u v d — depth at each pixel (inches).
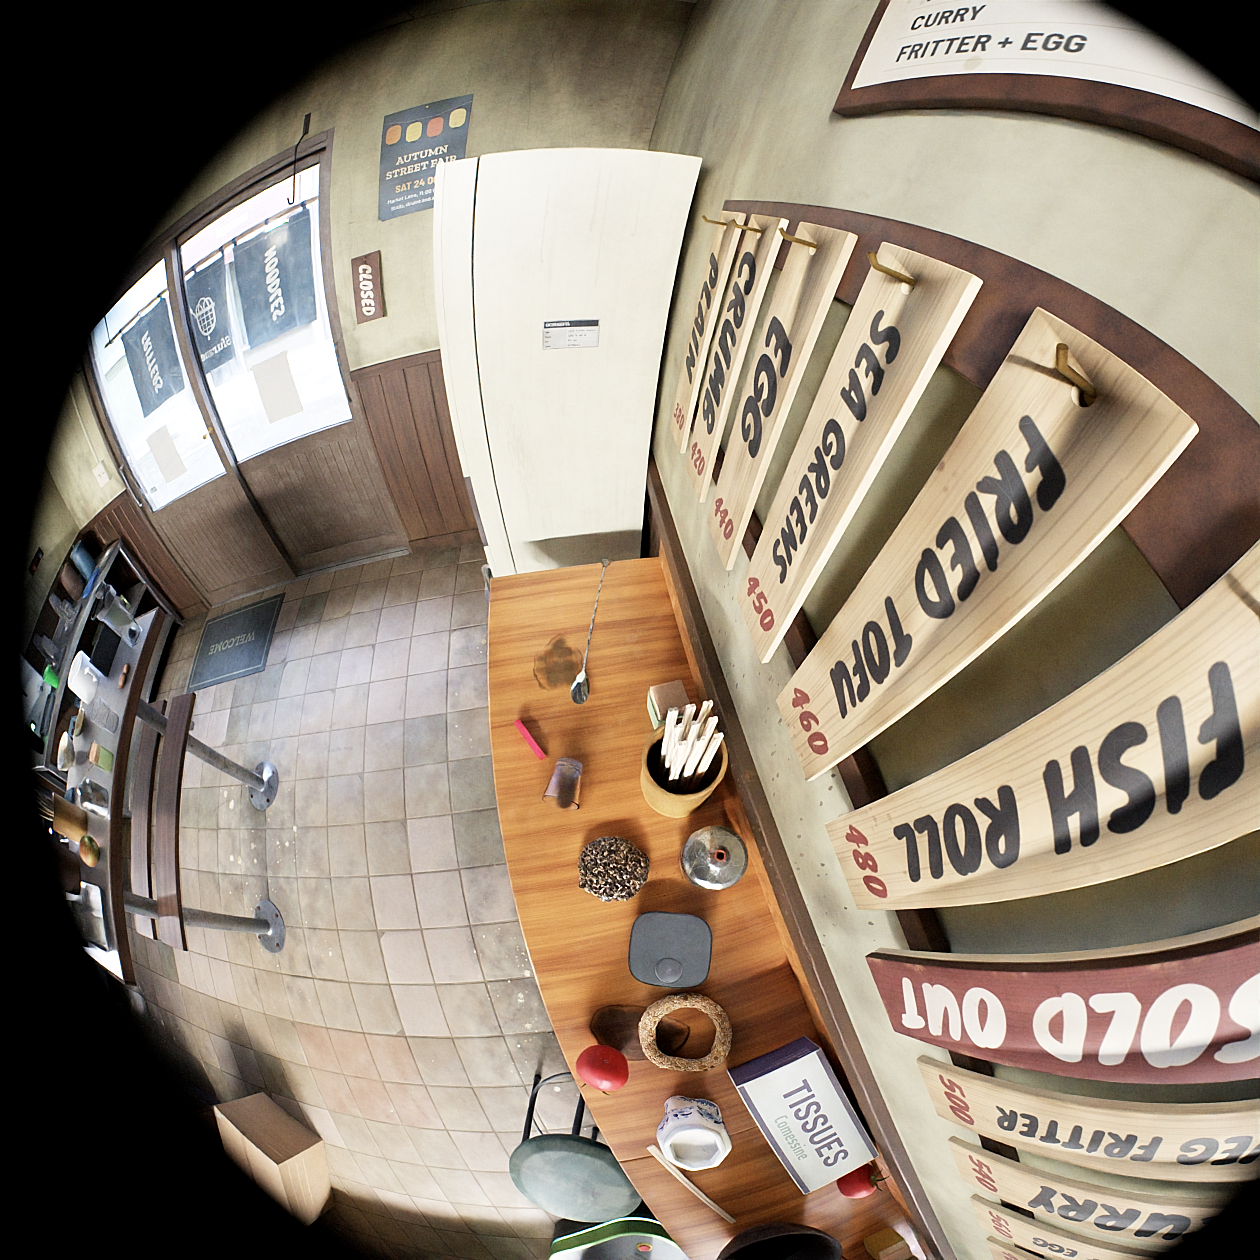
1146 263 2.20
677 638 26.96
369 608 55.64
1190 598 3.03
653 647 26.14
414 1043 24.44
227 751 31.08
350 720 45.18
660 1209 6.97
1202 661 2.77
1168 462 2.79
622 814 20.12
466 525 65.69
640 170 11.32
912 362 5.85
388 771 44.04
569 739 21.51
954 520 5.93
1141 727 3.53
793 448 11.92
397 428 43.86
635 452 28.18
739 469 13.01
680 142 15.77
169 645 29.06
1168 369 2.47
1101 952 3.69
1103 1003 3.09
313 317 24.20
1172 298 2.17
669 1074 12.86
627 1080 12.15
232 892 20.58
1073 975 3.72
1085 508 3.91
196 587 33.50
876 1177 8.84
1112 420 3.24
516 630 24.13
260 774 33.06
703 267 15.91
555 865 17.67
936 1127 7.53
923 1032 6.76
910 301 5.41
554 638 24.57
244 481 31.66
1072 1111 2.79
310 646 47.69
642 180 11.90
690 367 16.24
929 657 6.91
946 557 6.23
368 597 56.59
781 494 10.79
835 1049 13.53
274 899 25.13
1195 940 2.31
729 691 21.33
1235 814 2.24
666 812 19.54
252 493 34.62
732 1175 9.34
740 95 7.93
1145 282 2.39
